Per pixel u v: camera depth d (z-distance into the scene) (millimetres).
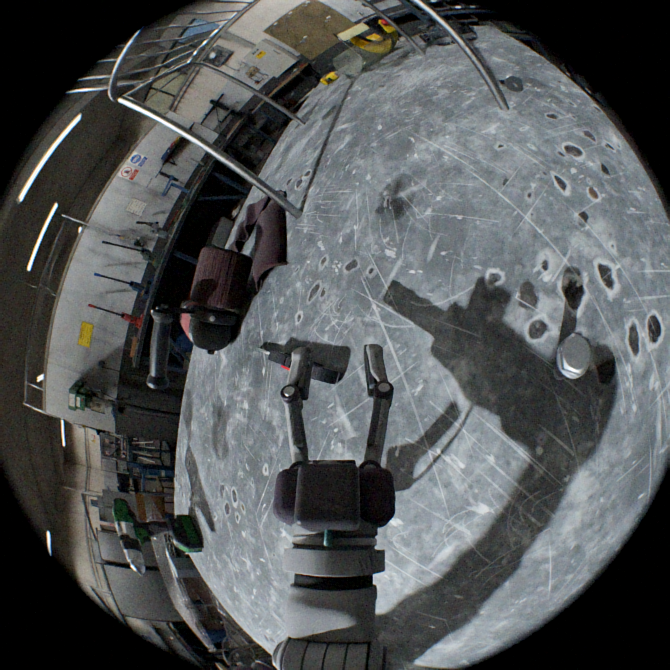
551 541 79
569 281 129
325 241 340
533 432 128
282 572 232
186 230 2719
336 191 359
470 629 66
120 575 1249
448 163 229
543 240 148
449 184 224
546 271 145
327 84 672
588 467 85
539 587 56
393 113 324
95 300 1899
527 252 158
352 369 254
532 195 157
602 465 76
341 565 66
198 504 439
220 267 382
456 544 133
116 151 3619
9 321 1368
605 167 85
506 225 175
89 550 1918
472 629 64
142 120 3239
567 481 95
